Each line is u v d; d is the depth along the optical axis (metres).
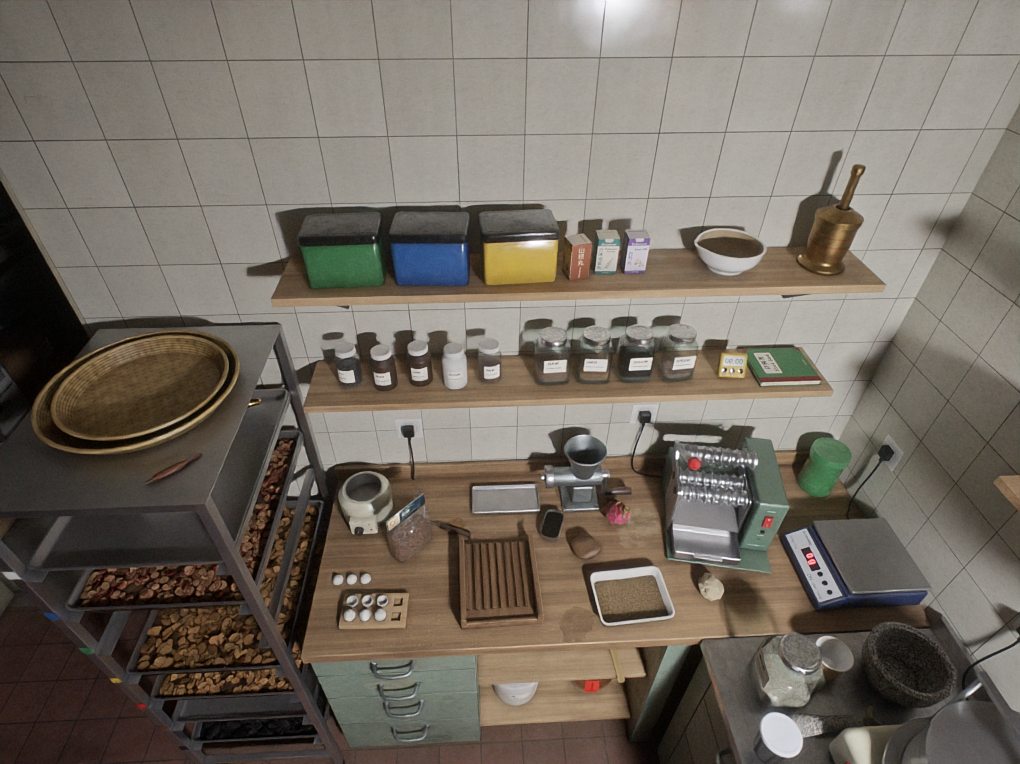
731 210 1.435
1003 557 1.379
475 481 1.981
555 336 1.521
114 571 1.436
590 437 1.820
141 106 1.218
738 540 1.772
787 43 1.202
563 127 1.288
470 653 1.559
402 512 1.665
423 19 1.142
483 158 1.323
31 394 3.533
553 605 1.637
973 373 1.447
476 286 1.345
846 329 1.694
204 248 1.431
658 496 1.934
